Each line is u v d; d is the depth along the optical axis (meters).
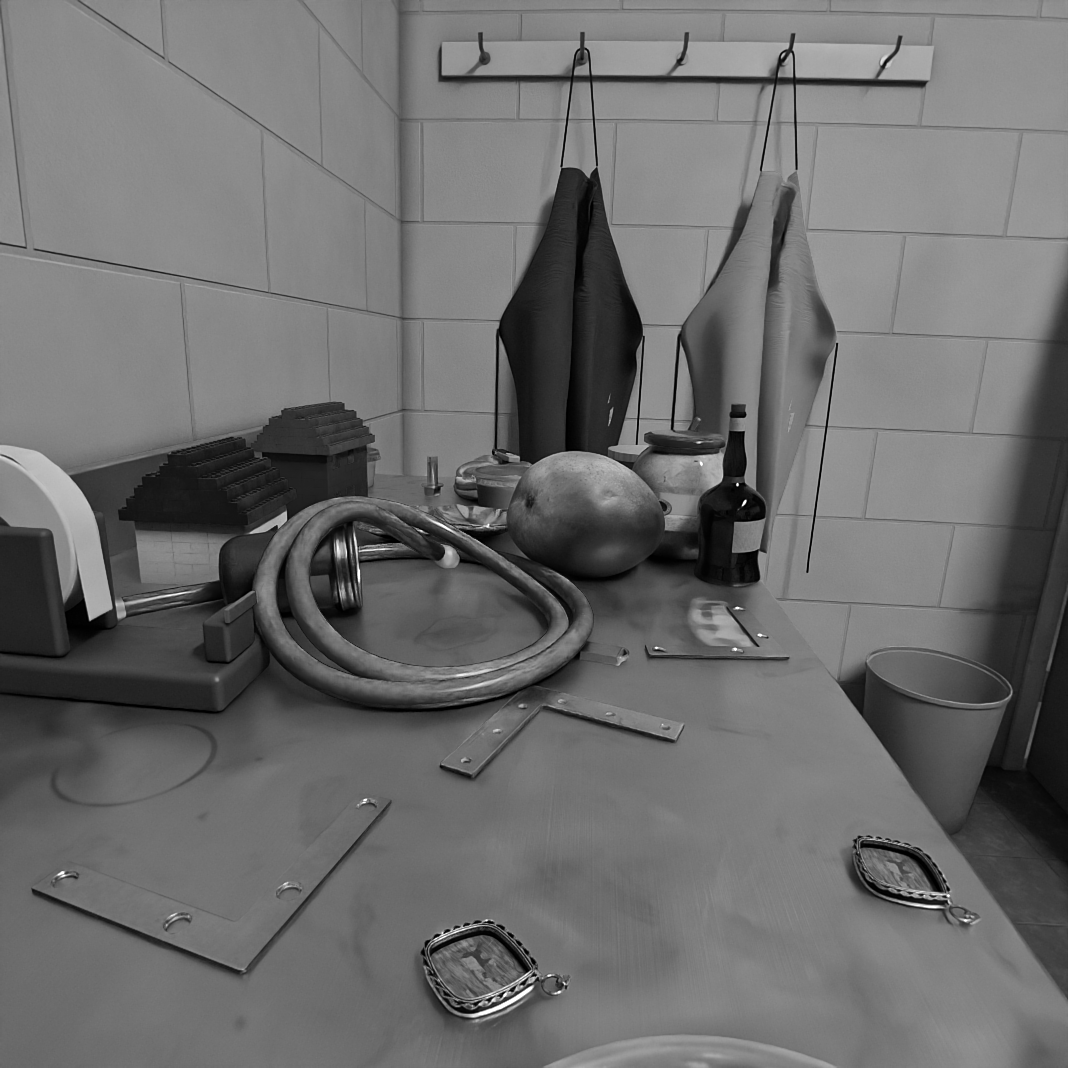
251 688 0.417
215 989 0.219
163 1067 0.193
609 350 1.666
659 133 1.545
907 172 1.518
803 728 0.391
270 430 0.765
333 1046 0.202
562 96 1.544
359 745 0.361
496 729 0.377
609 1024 0.212
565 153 1.573
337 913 0.252
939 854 0.290
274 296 1.015
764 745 0.372
